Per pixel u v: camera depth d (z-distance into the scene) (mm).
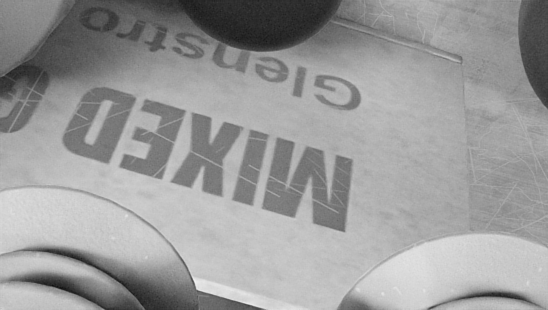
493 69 348
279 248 244
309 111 293
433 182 283
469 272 92
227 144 270
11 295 79
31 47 215
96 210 89
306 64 312
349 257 249
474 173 387
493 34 337
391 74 322
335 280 241
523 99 356
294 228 252
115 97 272
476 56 345
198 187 253
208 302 409
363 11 339
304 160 274
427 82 325
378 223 262
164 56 294
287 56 313
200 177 256
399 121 302
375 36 340
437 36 342
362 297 95
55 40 285
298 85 301
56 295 79
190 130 270
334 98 302
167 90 281
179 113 274
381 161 284
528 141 370
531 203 394
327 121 292
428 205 274
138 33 299
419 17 337
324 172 272
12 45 216
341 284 241
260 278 235
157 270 92
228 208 250
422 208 273
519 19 303
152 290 92
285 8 240
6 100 257
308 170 271
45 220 88
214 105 282
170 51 297
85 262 89
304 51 318
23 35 213
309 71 310
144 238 91
